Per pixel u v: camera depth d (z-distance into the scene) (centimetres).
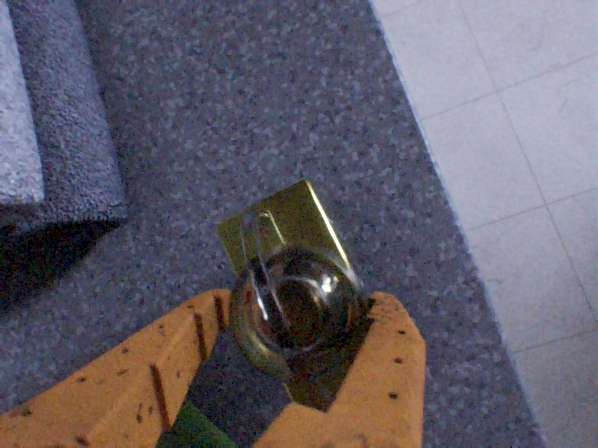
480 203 103.0
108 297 20.0
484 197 102.9
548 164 100.8
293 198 12.8
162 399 8.4
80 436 6.2
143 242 19.9
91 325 20.0
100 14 21.6
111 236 20.3
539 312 98.2
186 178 19.8
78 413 6.8
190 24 20.5
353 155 18.3
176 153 20.0
